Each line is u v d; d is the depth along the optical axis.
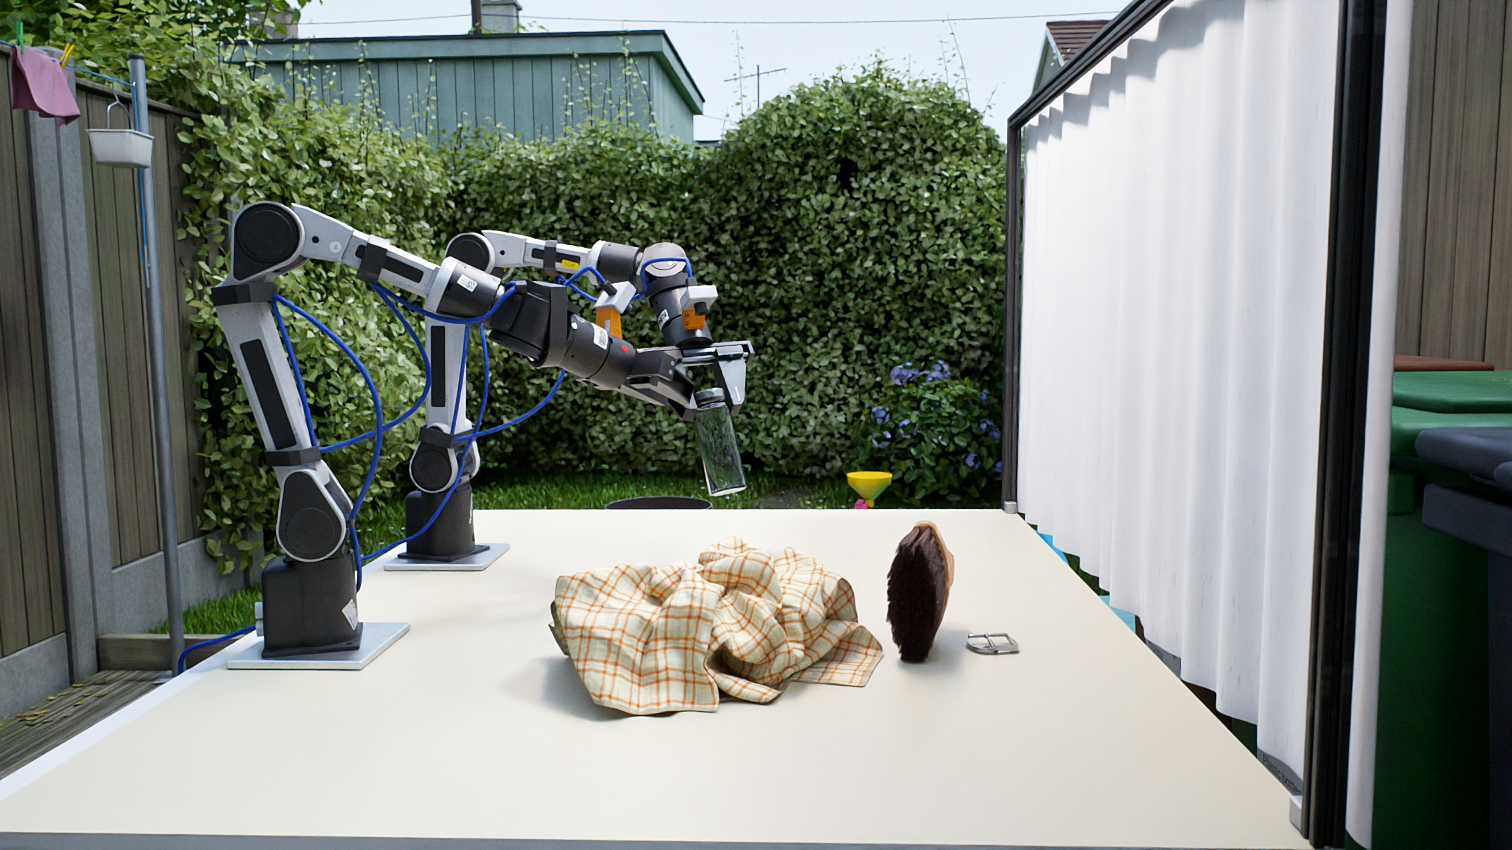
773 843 0.723
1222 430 0.970
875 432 6.047
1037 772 0.825
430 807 0.777
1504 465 0.736
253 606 3.991
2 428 3.061
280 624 1.098
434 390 1.485
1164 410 1.102
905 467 5.804
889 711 0.951
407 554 1.513
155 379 3.223
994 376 6.762
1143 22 1.106
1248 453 0.904
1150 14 1.078
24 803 0.790
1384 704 1.037
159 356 3.222
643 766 0.843
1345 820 0.703
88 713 3.058
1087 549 1.427
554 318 1.143
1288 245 0.812
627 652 0.961
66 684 3.310
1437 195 2.002
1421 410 1.037
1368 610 0.699
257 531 4.345
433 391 1.486
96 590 3.422
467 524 1.516
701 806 0.775
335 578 1.109
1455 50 1.944
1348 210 0.662
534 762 0.852
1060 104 1.590
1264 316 0.883
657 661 0.965
